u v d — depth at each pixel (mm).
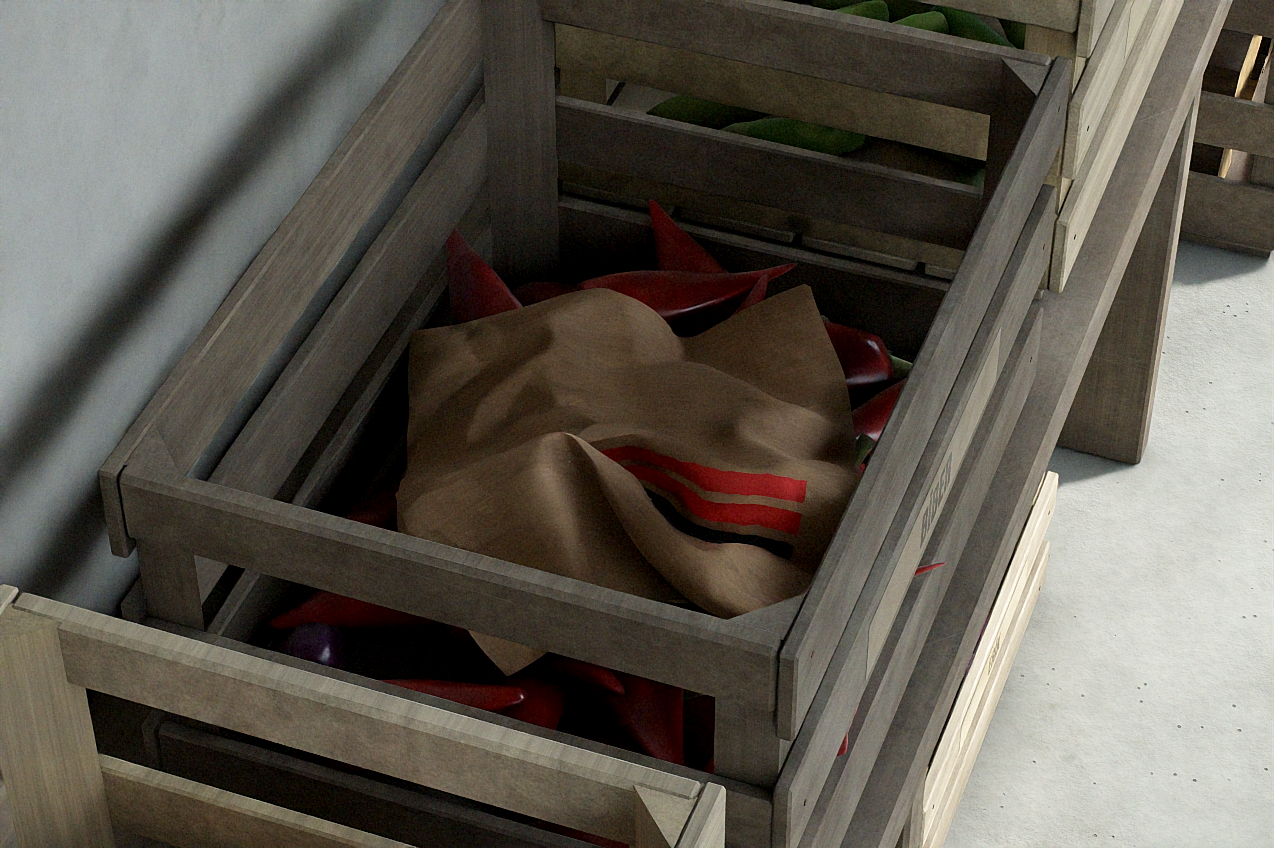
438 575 1293
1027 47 1672
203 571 1452
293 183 1699
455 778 1232
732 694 1274
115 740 1526
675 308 1653
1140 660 2178
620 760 1205
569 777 1205
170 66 1513
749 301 1667
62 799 1332
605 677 1453
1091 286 1791
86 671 1277
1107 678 2165
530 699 1452
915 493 1441
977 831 2059
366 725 1231
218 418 1426
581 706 1526
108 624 1262
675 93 1775
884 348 1660
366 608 1543
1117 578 2240
